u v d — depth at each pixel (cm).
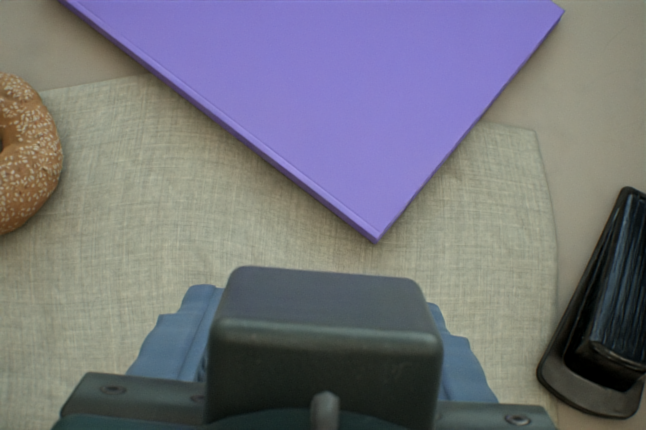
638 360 42.0
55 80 48.7
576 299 45.2
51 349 44.1
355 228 46.2
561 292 46.3
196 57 47.9
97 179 47.0
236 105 47.1
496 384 44.6
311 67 48.1
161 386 15.8
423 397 12.6
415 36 49.0
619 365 42.0
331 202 45.7
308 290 14.4
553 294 46.1
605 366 42.5
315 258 46.2
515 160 48.3
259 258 46.1
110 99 48.3
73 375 43.8
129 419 14.1
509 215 47.3
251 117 47.0
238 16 48.8
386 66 48.3
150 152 47.5
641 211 46.5
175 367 19.6
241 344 12.5
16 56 49.0
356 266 46.2
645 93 50.1
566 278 46.6
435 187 47.6
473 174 47.9
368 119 47.3
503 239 46.9
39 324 44.4
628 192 47.1
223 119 46.9
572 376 44.0
